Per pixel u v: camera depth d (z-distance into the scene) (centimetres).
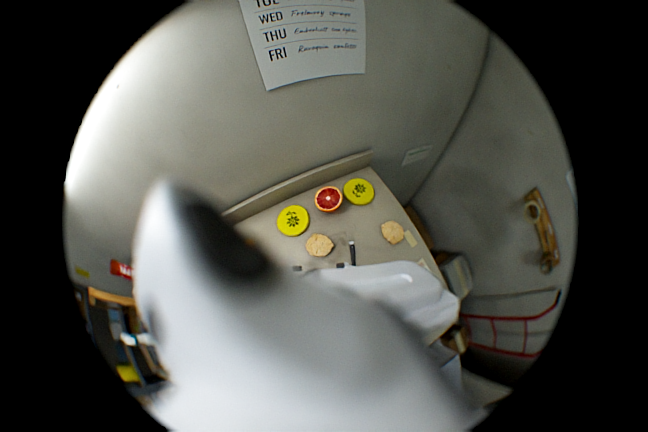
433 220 99.8
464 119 39.1
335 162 41.8
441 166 72.0
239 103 18.2
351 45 13.6
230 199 37.1
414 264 12.0
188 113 14.0
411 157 57.2
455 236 79.9
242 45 8.9
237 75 13.4
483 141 35.0
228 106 17.6
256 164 32.1
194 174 24.7
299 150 34.3
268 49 11.3
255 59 12.2
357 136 37.1
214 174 28.0
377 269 12.4
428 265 33.7
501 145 25.4
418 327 5.5
